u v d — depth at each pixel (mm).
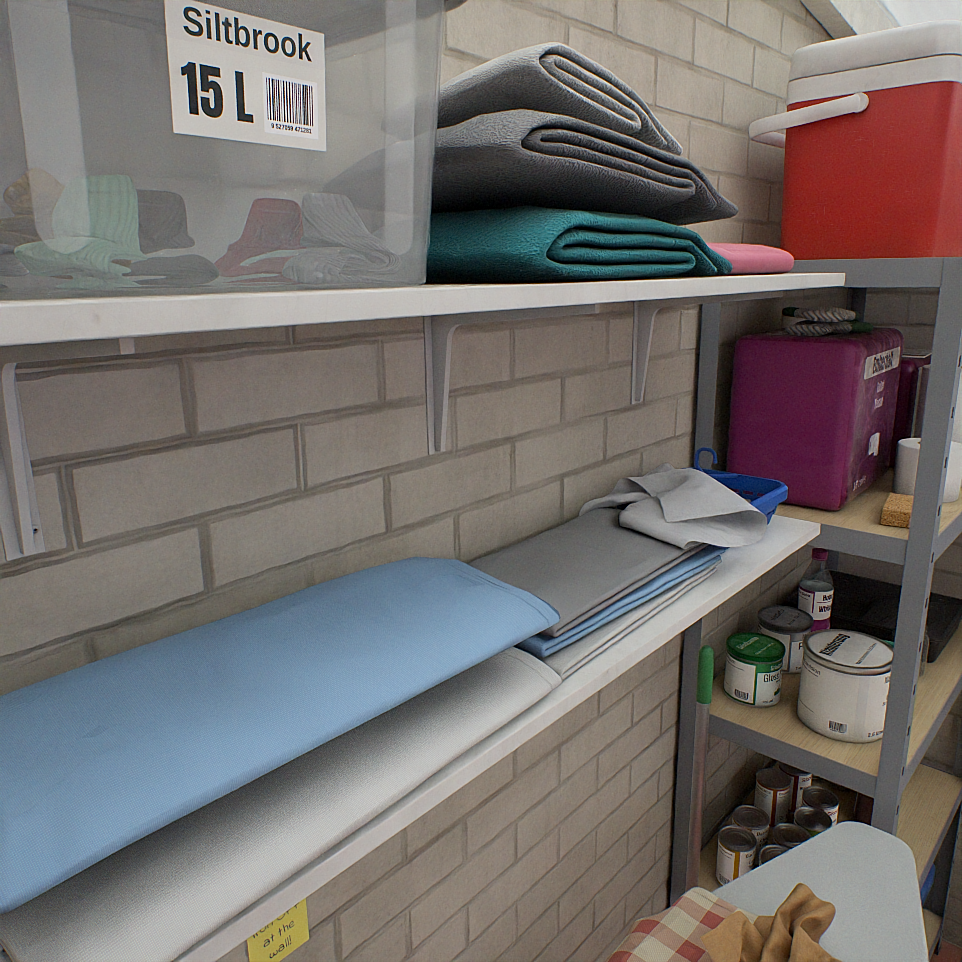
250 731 507
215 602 750
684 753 1585
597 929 1474
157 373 672
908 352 1693
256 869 496
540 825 1261
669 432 1377
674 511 1037
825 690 1435
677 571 940
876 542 1255
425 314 528
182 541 715
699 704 1394
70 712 507
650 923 1124
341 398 825
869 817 1790
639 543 966
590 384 1169
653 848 1608
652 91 1169
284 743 508
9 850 411
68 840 421
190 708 525
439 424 925
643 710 1473
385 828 580
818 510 1386
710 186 805
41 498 618
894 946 1085
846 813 1877
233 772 480
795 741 1439
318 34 466
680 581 946
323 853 547
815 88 1266
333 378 813
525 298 604
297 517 807
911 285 1150
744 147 1418
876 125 1221
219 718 512
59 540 634
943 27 1143
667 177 744
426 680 591
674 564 939
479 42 892
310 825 532
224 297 417
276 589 801
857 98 1219
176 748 483
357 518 868
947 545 1304
